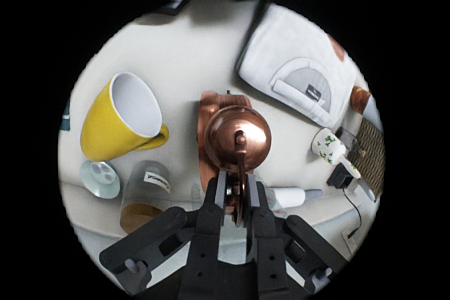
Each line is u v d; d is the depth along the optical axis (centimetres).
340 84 20.0
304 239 6.3
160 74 17.5
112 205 24.3
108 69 14.3
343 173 37.4
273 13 12.0
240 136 9.5
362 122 31.4
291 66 17.2
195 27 14.4
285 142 29.1
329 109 23.1
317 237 6.3
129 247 5.4
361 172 34.5
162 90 18.8
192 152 25.8
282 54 16.1
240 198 9.4
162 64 16.7
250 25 15.3
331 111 23.4
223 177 11.1
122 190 26.9
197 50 16.7
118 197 26.5
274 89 19.0
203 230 7.0
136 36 12.8
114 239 20.4
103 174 23.0
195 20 13.7
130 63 15.1
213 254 5.4
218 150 10.4
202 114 12.7
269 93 19.7
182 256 23.4
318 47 15.4
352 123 31.0
